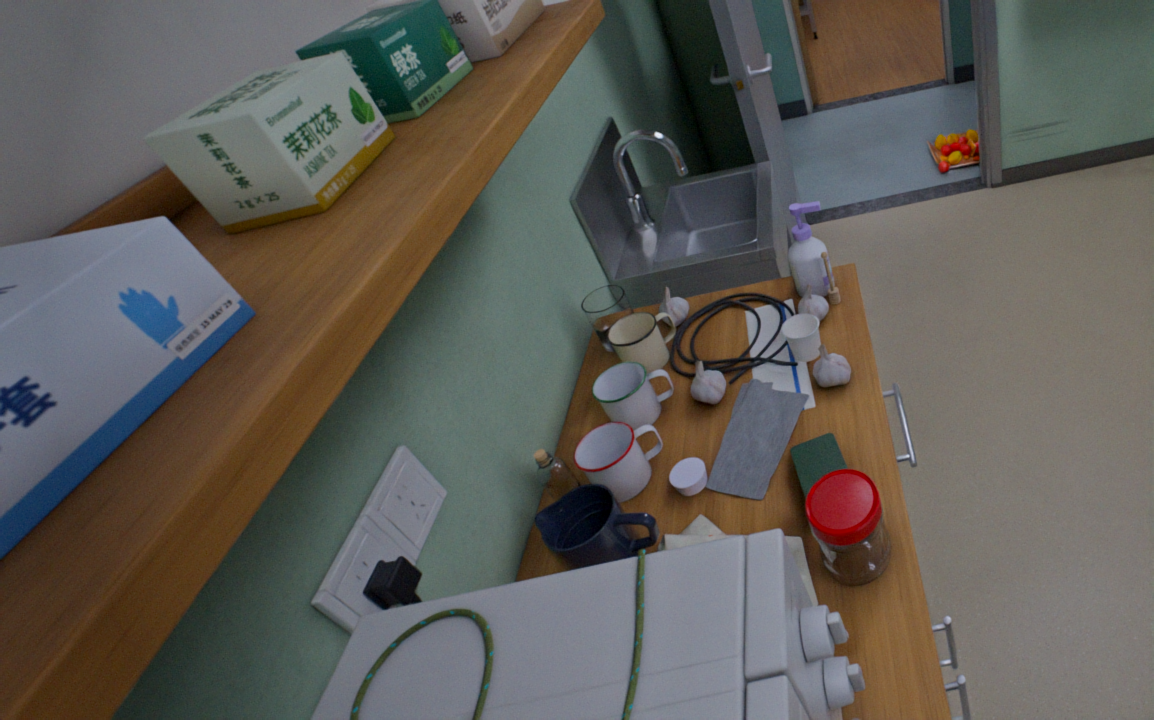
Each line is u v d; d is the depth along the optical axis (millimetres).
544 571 852
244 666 498
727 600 495
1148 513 1688
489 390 884
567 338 1145
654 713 441
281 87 461
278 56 649
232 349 340
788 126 4027
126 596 233
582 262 1276
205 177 435
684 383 1090
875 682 683
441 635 510
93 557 242
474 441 830
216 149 427
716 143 2777
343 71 522
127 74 503
